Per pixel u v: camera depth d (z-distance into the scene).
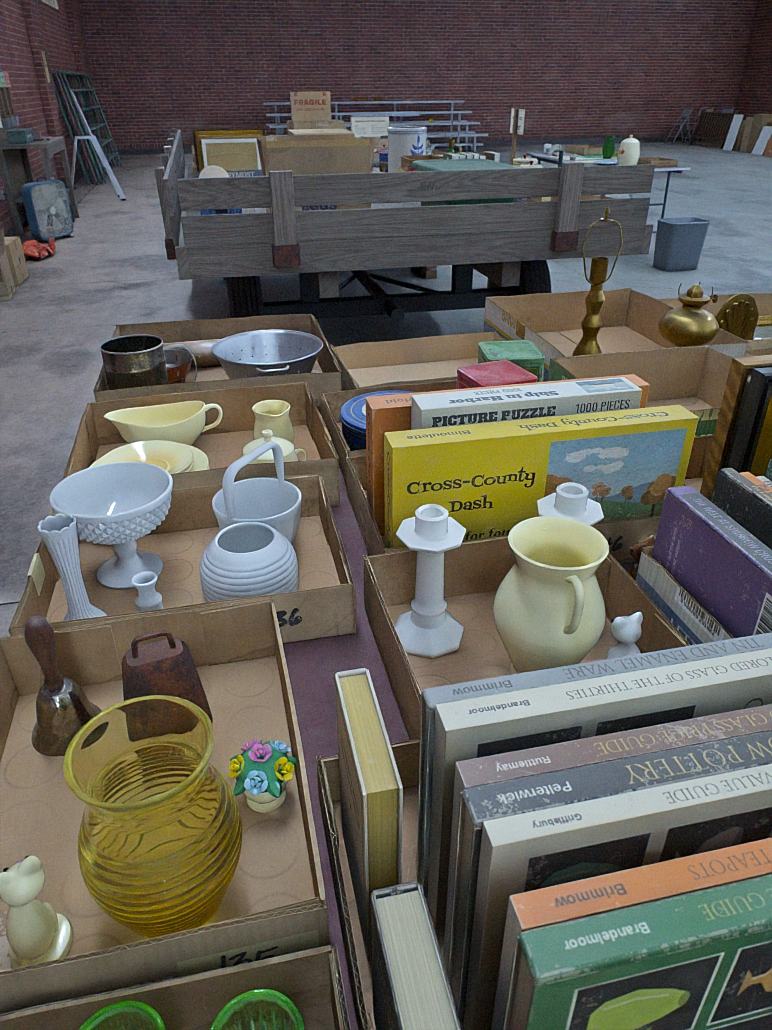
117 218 8.646
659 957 0.345
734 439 0.979
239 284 3.646
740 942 0.355
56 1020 0.471
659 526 0.823
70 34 13.285
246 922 0.506
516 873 0.406
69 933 0.565
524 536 0.754
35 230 7.191
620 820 0.403
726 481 0.795
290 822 0.657
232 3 15.463
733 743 0.453
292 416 1.407
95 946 0.563
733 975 0.372
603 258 1.464
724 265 6.253
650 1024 0.379
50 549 0.802
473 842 0.413
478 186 3.086
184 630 0.805
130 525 0.894
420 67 16.824
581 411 0.954
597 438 0.911
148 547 1.048
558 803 0.417
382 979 0.437
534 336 1.587
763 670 0.509
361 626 0.899
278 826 0.653
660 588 0.819
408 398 0.989
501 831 0.397
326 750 0.733
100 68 15.513
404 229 3.106
